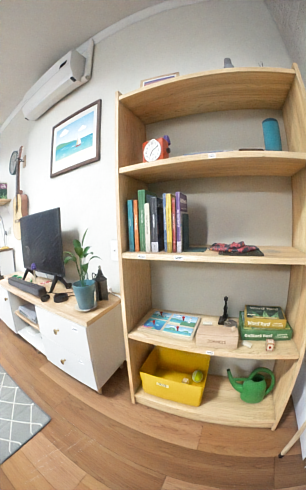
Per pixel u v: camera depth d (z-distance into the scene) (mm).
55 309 925
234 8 599
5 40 654
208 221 906
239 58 697
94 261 1287
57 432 640
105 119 1112
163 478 471
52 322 944
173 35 820
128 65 984
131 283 870
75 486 391
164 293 1060
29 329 1367
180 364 1034
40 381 967
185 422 755
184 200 781
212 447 587
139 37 914
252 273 839
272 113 678
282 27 472
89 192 1235
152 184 1008
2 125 1836
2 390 774
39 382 956
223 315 859
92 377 858
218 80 561
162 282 1056
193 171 768
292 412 608
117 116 715
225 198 855
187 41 795
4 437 479
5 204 1930
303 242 589
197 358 987
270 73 440
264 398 712
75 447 584
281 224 749
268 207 768
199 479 445
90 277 1325
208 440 629
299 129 500
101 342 924
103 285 1073
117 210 769
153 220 755
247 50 662
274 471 361
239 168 680
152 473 497
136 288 918
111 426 738
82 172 1245
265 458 442
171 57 860
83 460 526
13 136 1738
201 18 715
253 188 788
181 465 525
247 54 669
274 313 698
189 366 1010
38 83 1140
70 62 966
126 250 825
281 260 527
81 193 1269
